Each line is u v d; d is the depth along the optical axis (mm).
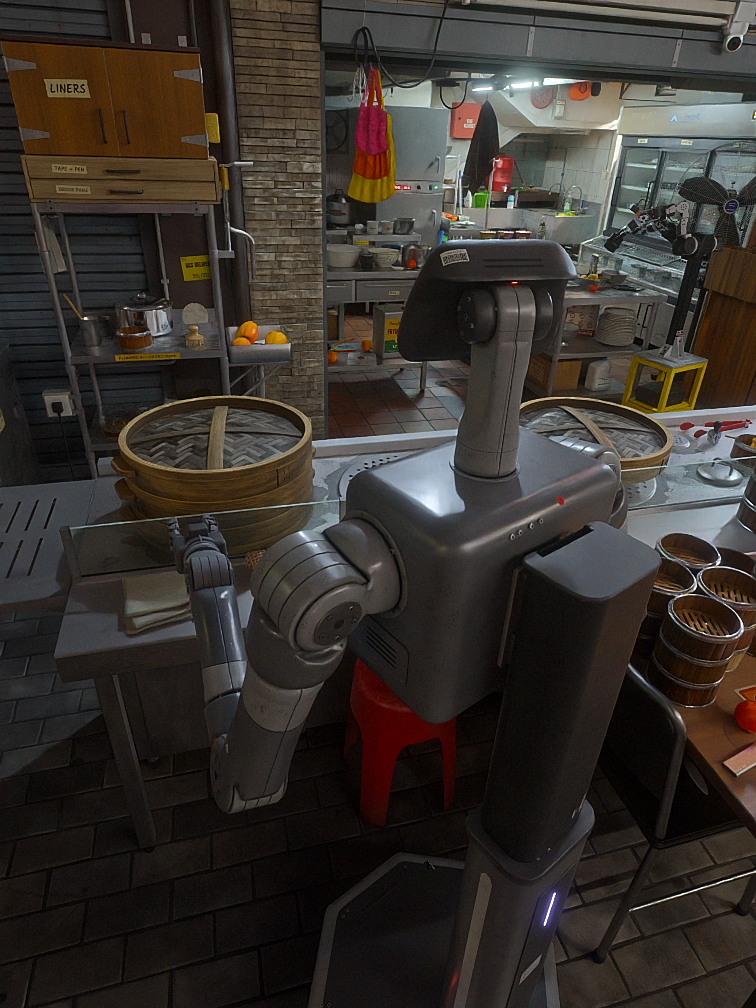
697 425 2175
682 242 3752
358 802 1848
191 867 1670
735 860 1739
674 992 1463
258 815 1802
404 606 666
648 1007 1435
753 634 1262
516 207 8236
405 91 6418
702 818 1331
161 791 1857
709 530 1612
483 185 8623
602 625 596
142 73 2020
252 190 2670
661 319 5637
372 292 4274
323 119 2679
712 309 4580
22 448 2742
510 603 677
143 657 1212
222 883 1638
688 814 1338
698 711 1199
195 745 1875
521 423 1853
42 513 1574
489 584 640
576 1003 1436
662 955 1526
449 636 643
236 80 2472
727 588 1303
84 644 1186
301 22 2424
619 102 7010
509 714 709
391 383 4936
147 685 1707
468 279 584
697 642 1134
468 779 1927
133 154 2121
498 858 793
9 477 2536
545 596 609
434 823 1799
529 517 646
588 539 658
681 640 1156
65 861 1672
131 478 1407
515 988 954
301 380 3148
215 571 982
